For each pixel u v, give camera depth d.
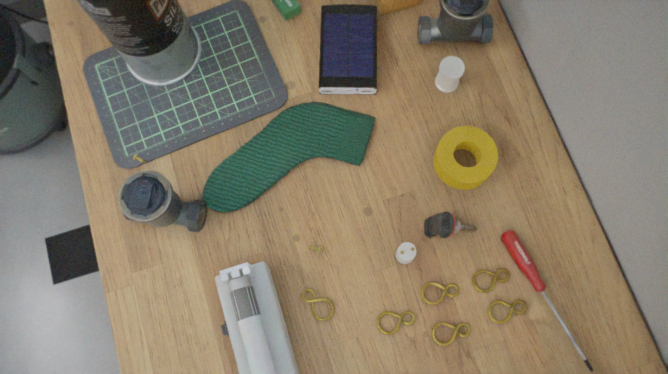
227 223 0.681
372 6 0.729
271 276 0.656
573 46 0.618
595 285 0.650
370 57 0.711
